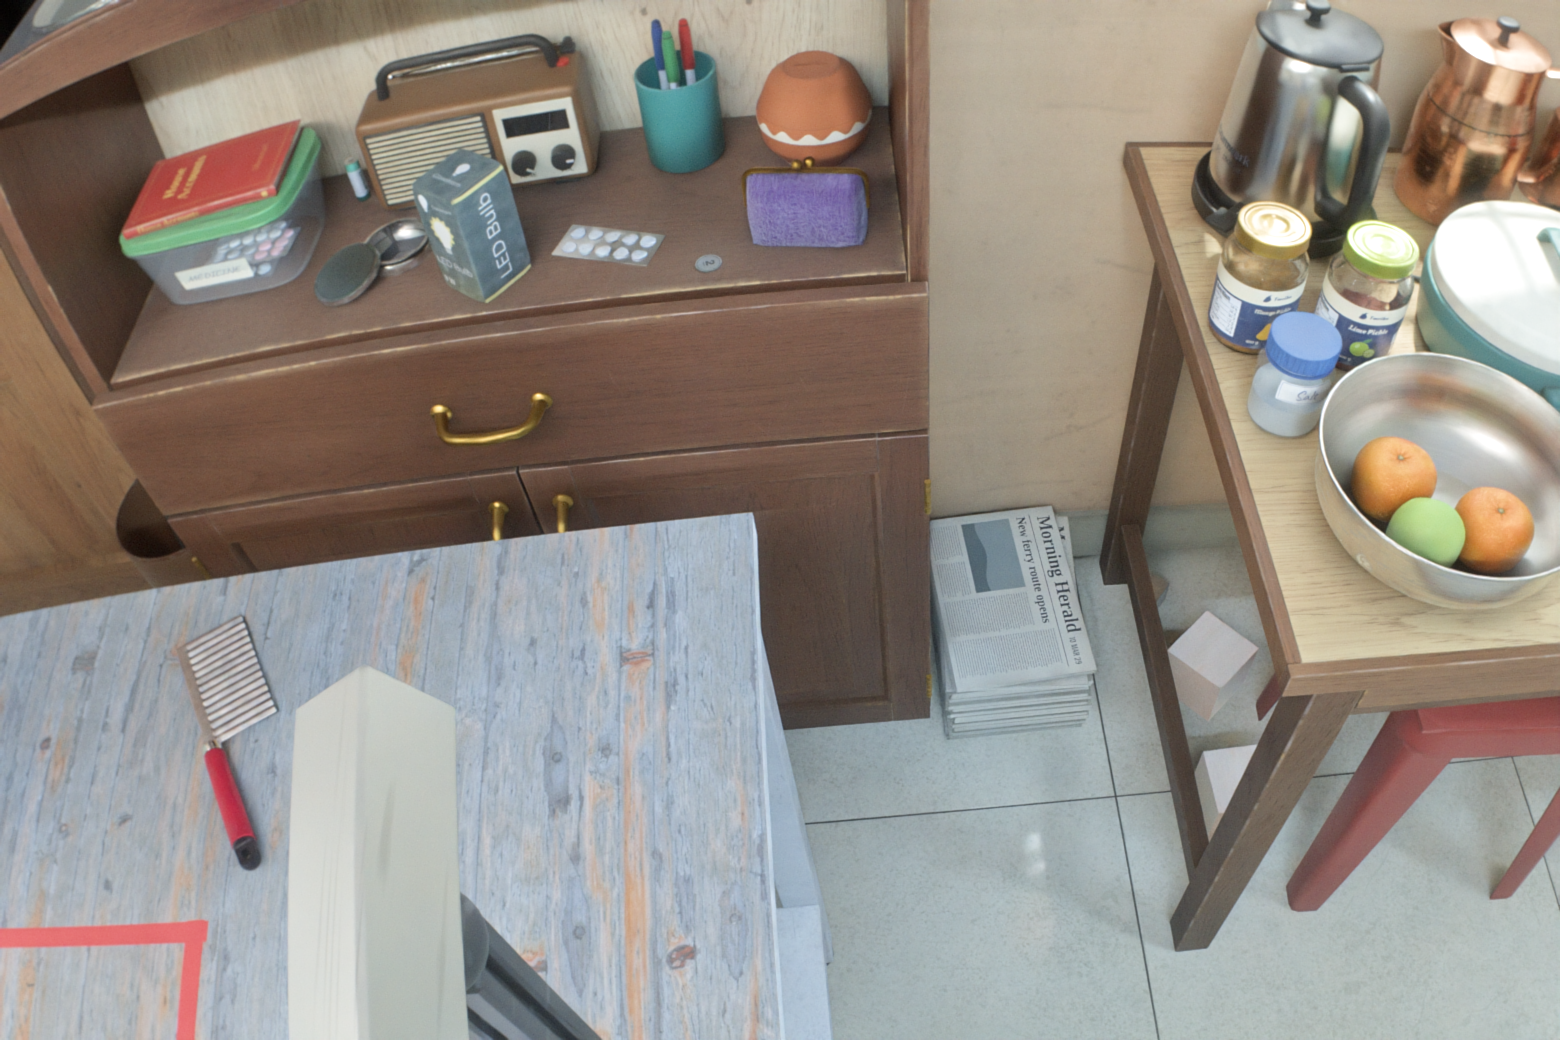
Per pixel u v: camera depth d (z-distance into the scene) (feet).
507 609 2.550
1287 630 2.979
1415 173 3.728
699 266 3.286
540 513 3.861
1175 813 5.034
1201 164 3.807
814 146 3.371
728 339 3.323
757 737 2.417
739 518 2.685
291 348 3.161
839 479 3.952
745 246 3.340
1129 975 5.065
